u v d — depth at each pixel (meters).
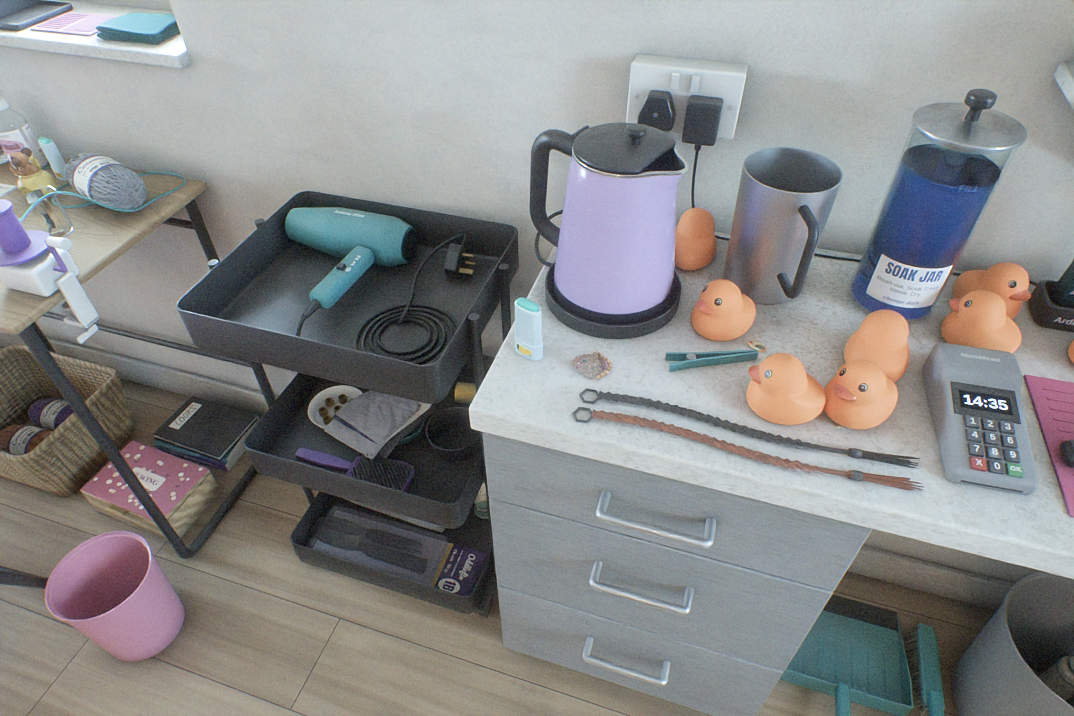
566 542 0.940
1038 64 0.770
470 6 0.930
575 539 0.928
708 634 0.987
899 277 0.818
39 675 1.345
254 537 1.564
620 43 0.900
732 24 0.842
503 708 1.287
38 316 1.028
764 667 1.002
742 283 0.888
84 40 1.171
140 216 1.209
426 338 0.986
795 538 0.775
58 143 1.381
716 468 0.706
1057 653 1.267
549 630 1.151
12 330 0.995
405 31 0.984
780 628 0.914
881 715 1.268
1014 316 0.851
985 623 1.392
